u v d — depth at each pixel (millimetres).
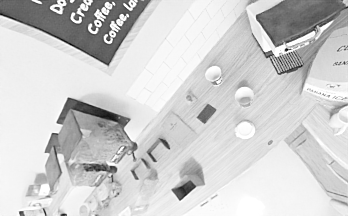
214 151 777
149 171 1064
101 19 434
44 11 348
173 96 889
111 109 777
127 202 1190
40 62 466
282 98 560
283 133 561
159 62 672
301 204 984
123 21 467
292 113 531
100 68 560
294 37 345
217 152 766
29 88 513
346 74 299
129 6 433
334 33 316
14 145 661
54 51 461
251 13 456
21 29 349
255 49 629
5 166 723
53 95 579
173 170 938
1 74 429
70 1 356
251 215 1280
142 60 636
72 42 454
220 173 749
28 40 397
